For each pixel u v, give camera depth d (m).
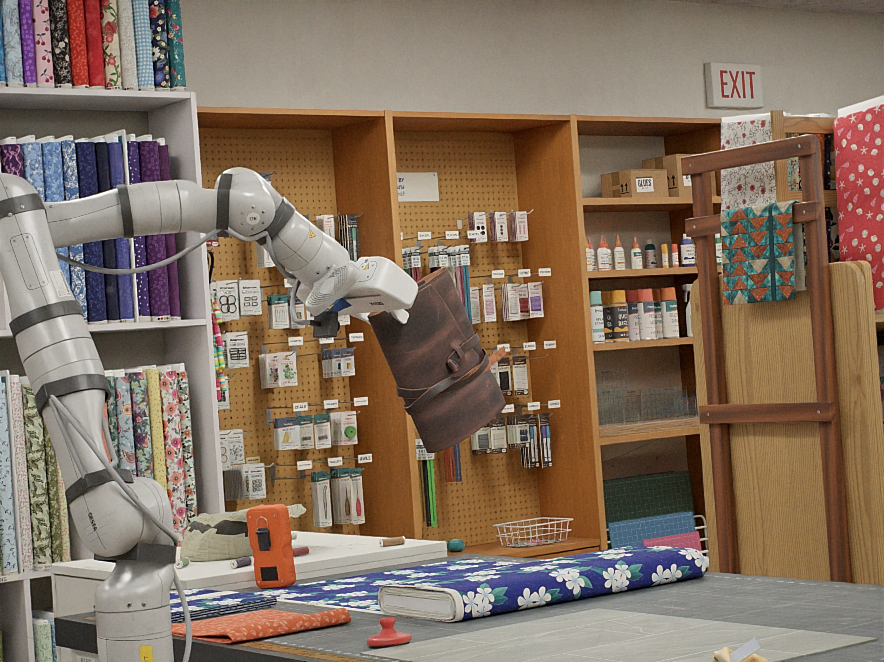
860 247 4.899
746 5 8.477
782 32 8.638
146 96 5.785
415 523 6.539
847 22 8.910
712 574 3.361
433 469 7.033
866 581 4.670
